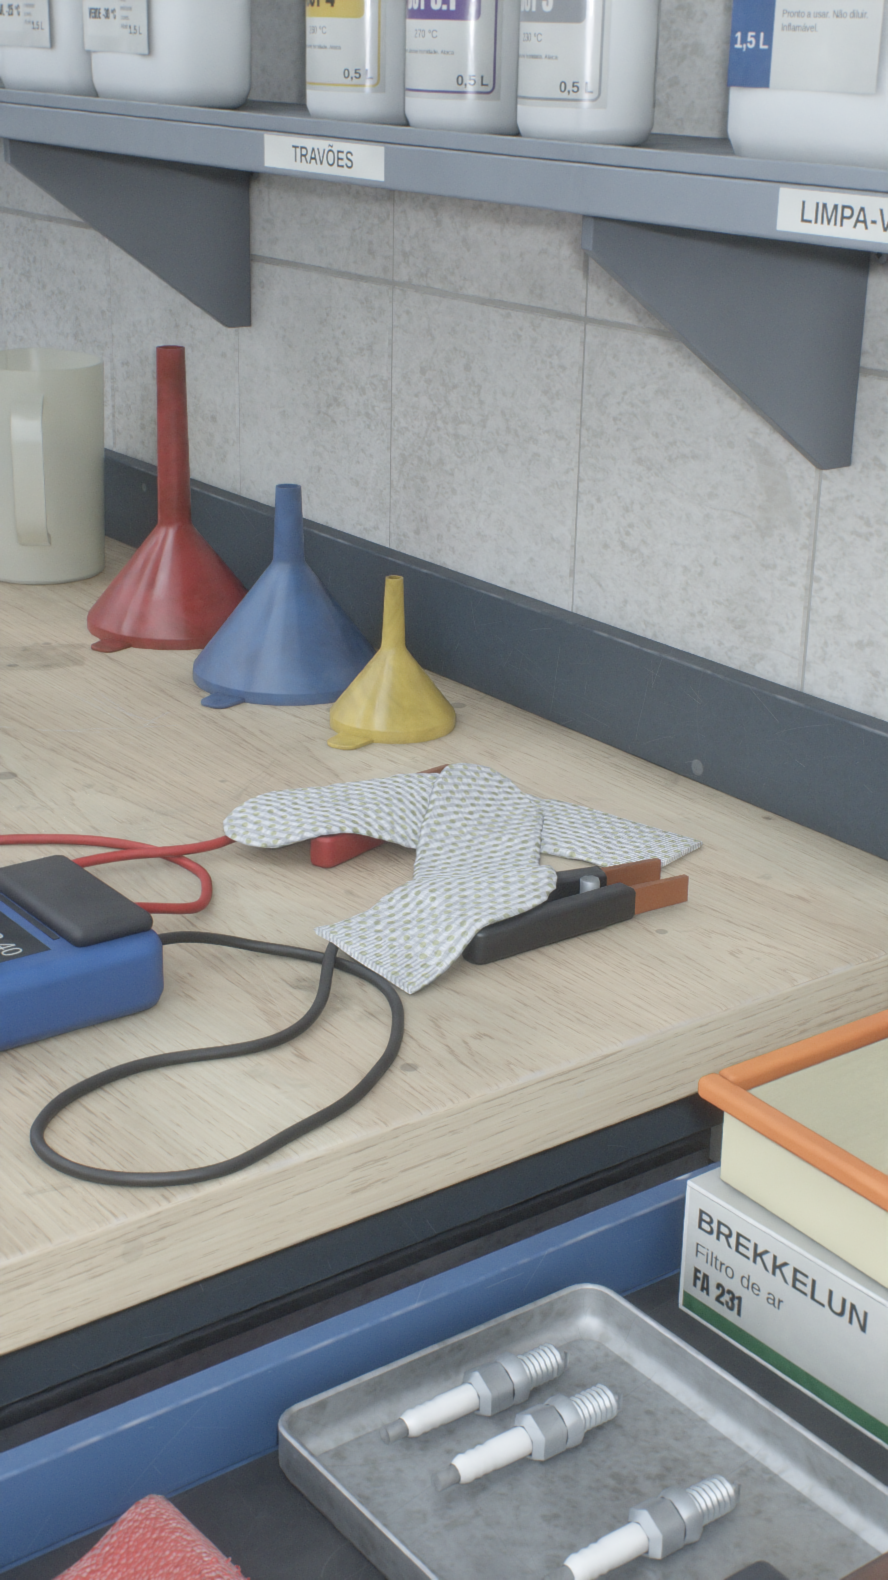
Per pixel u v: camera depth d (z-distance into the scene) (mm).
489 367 1338
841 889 1078
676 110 1162
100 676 1396
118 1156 811
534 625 1320
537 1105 887
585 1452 737
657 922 1033
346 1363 752
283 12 1446
